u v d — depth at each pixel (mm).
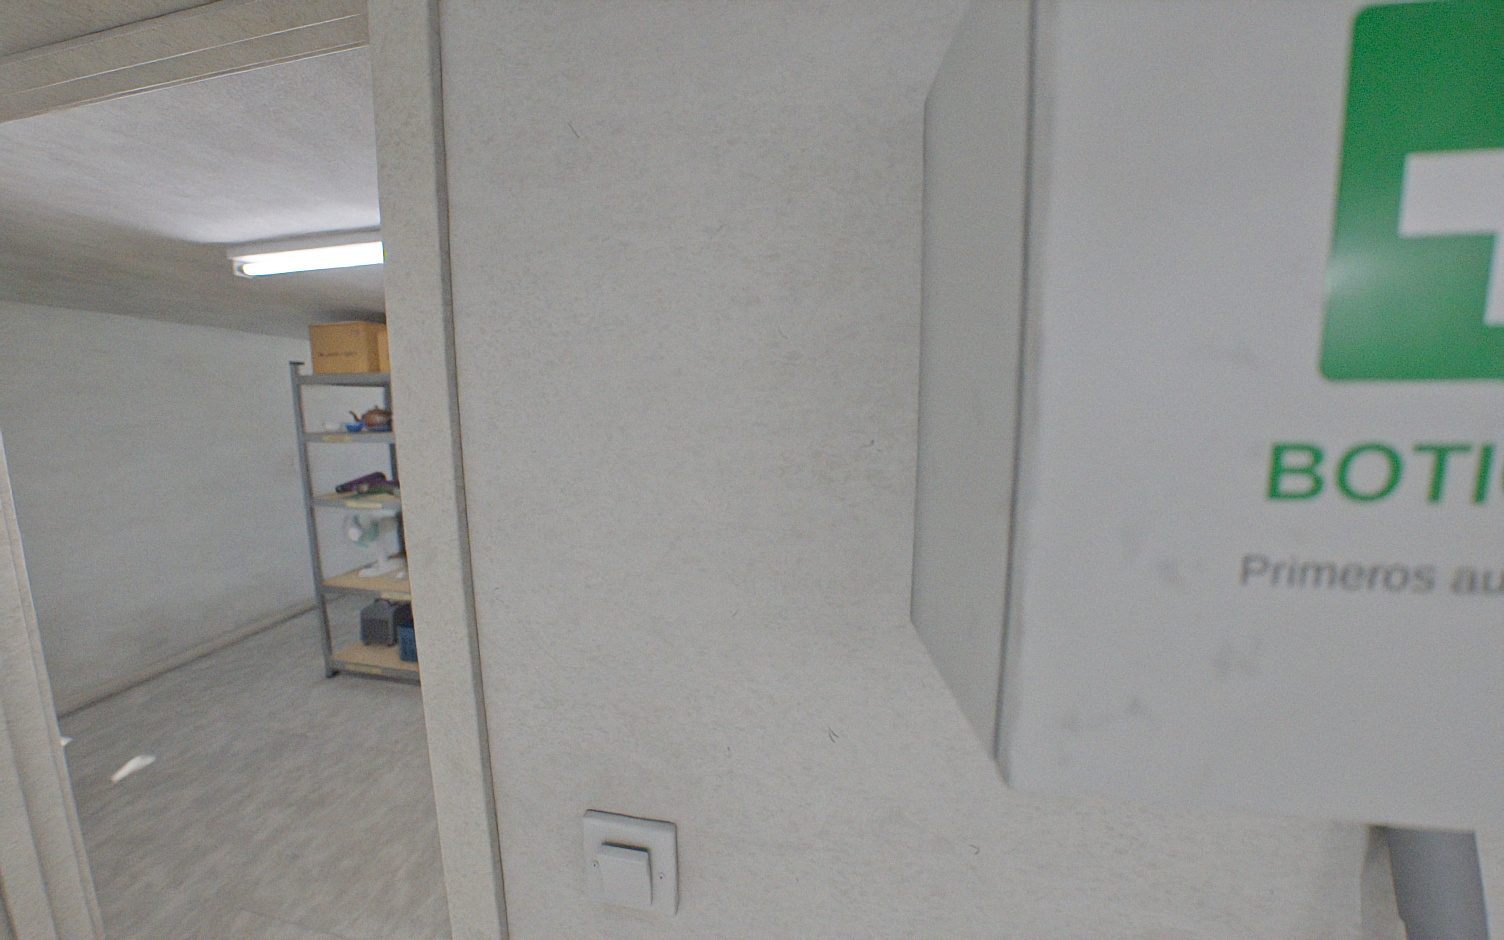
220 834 1091
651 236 239
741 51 222
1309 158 100
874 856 256
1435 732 108
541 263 251
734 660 257
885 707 246
